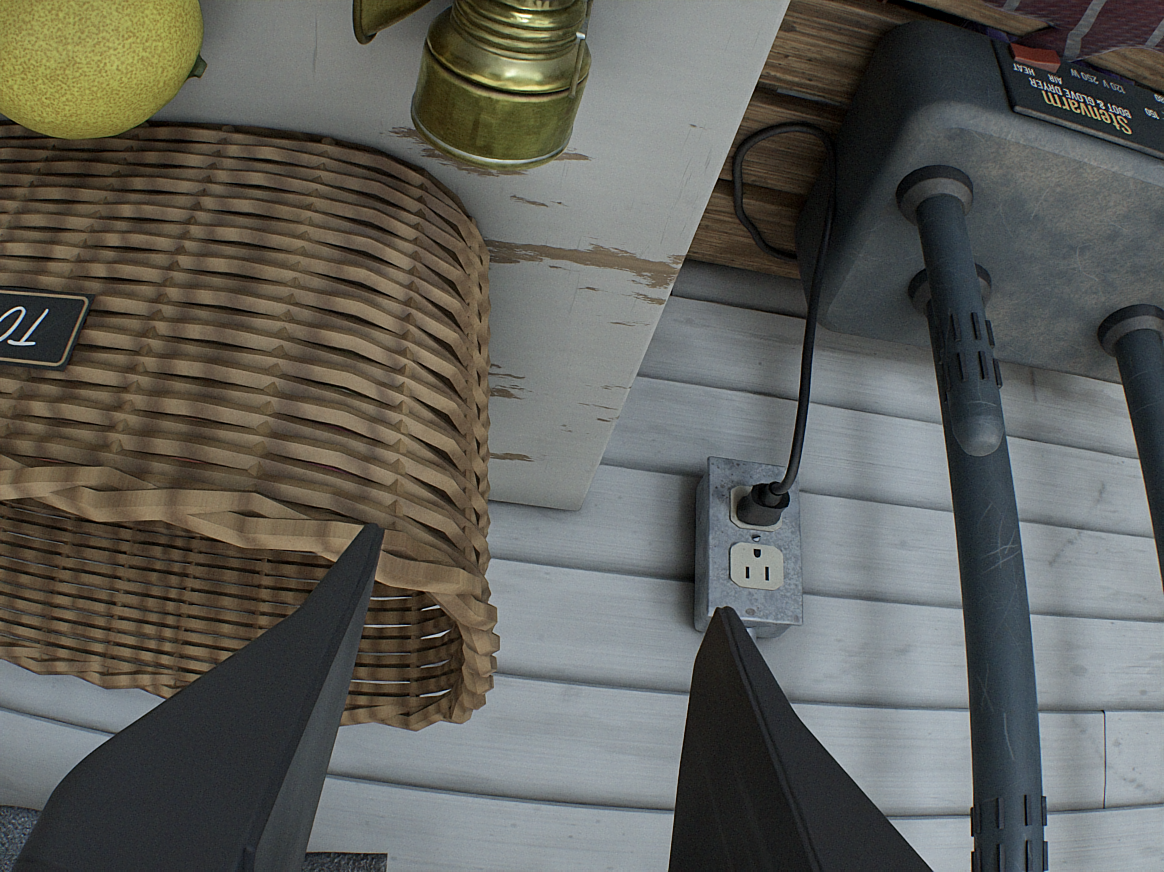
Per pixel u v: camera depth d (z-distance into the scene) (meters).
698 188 0.378
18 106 0.252
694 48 0.317
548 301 0.448
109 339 0.293
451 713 0.439
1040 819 0.436
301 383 0.301
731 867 0.122
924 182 0.522
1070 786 0.613
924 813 0.593
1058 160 0.504
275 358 0.301
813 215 0.648
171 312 0.303
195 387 0.290
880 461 0.712
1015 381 0.773
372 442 0.304
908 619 0.651
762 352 0.739
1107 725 0.636
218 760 0.092
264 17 0.310
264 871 0.092
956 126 0.494
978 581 0.503
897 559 0.675
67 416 0.276
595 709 0.587
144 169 0.336
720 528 0.611
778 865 0.110
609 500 0.656
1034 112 0.488
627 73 0.330
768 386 0.729
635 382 0.703
